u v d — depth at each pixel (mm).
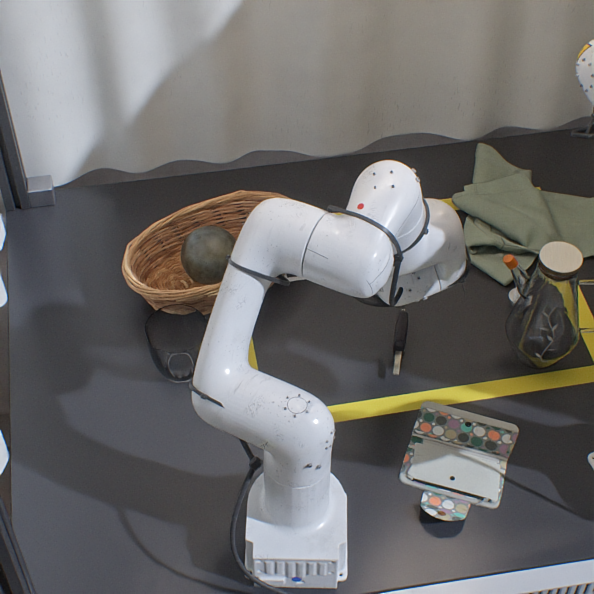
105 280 1773
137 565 1456
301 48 1799
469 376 1653
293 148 1963
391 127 1981
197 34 1750
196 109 1866
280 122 1923
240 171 1935
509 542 1479
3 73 1728
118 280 1773
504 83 1933
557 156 1960
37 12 1669
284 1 1739
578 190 1906
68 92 1798
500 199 1856
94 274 1781
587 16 1848
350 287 1246
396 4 1789
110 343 1692
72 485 1533
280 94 1877
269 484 1355
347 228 1244
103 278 1776
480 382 1646
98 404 1620
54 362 1668
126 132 1864
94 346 1688
